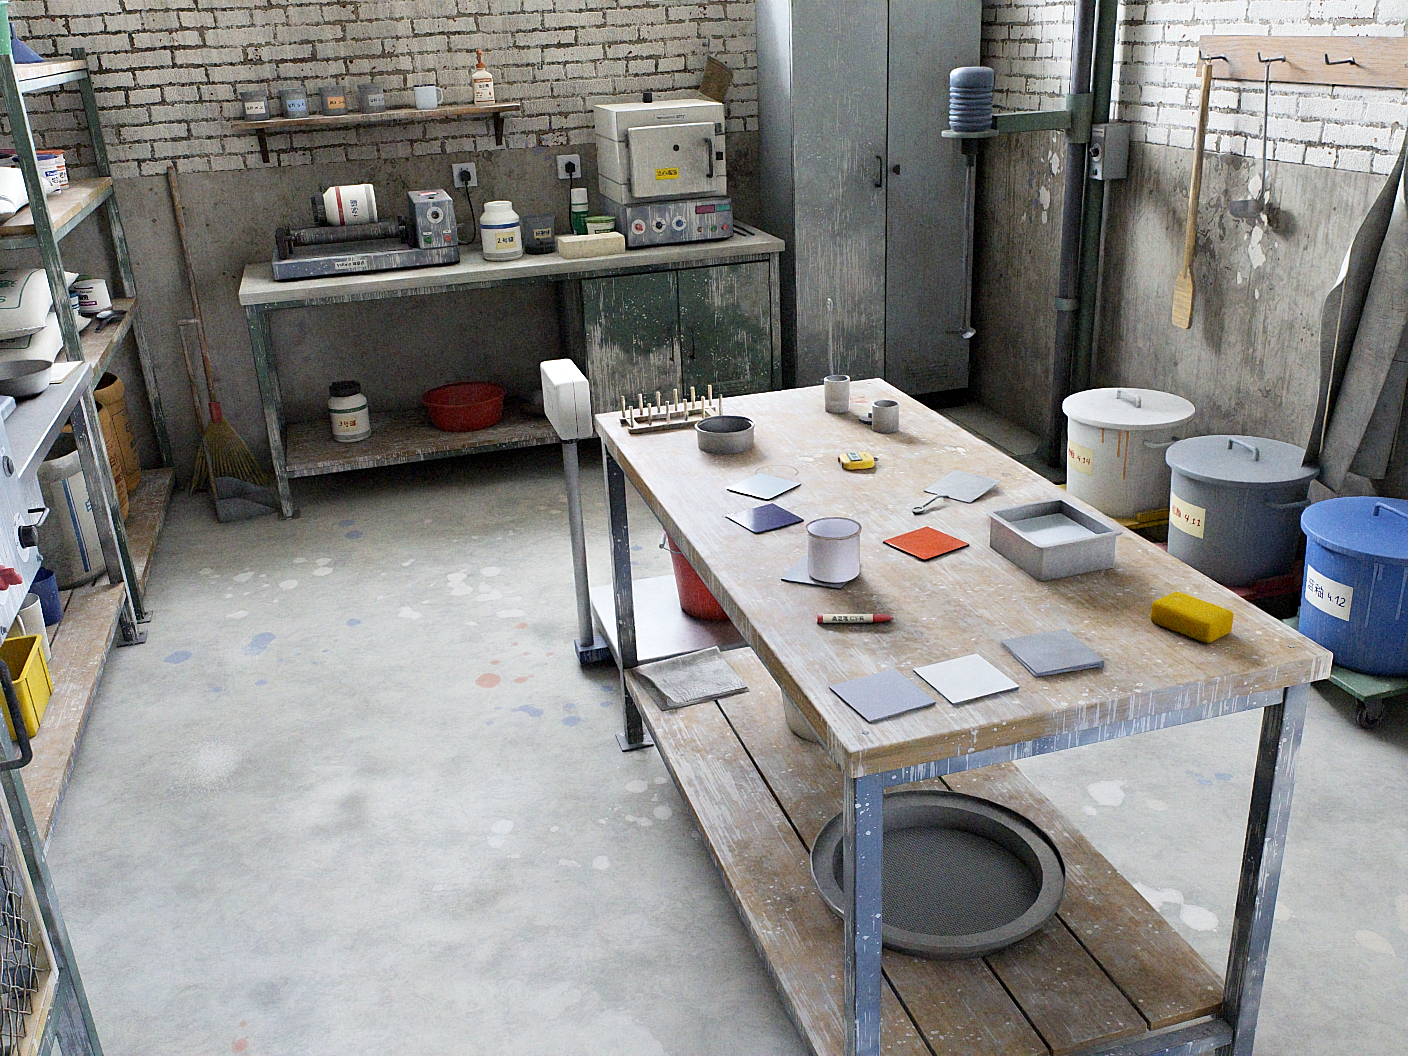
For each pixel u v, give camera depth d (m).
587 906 2.594
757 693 2.926
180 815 2.963
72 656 3.308
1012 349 5.300
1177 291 4.074
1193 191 3.921
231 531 4.630
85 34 4.517
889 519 2.207
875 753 1.542
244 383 5.094
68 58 4.528
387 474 5.135
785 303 5.307
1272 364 3.815
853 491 2.341
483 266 4.640
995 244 5.306
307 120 4.633
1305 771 2.917
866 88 4.953
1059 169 4.762
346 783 3.056
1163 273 4.254
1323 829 2.716
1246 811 2.787
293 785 3.059
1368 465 3.445
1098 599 1.881
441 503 4.798
